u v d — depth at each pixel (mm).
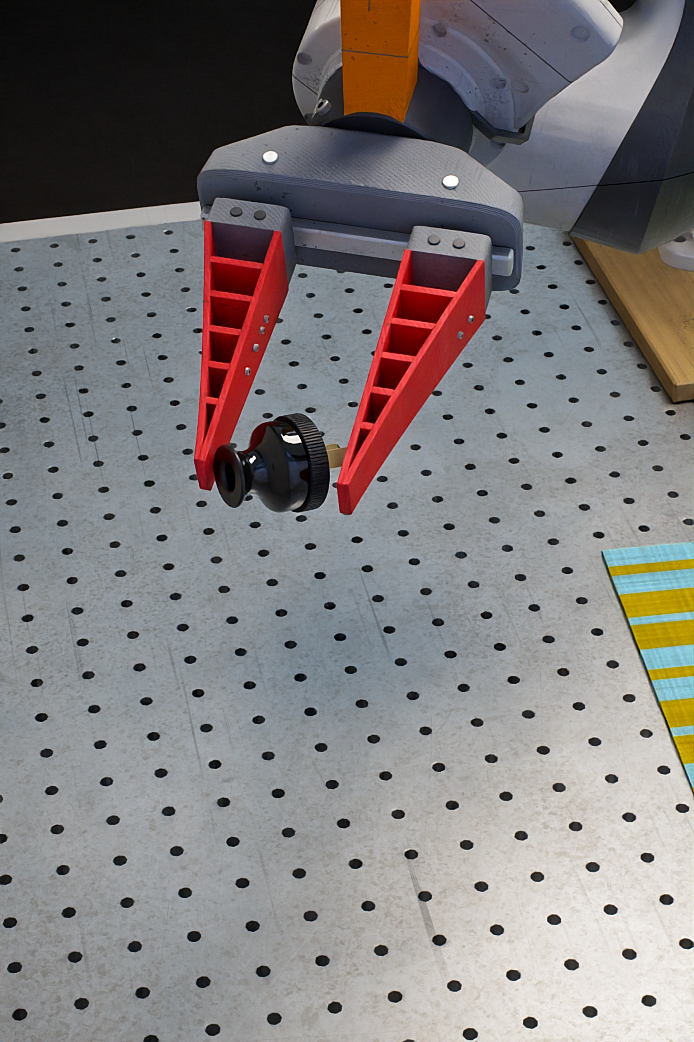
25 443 1132
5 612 1015
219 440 672
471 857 879
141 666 984
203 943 842
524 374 1183
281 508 665
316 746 938
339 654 987
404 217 710
